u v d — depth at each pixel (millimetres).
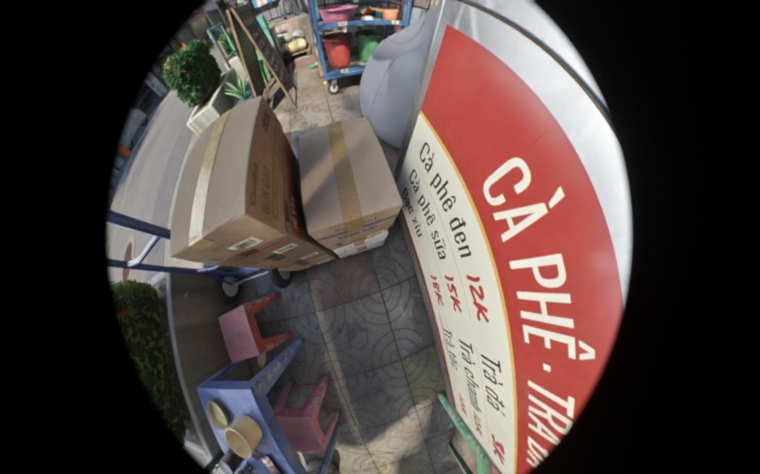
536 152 92
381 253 795
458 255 302
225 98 766
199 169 176
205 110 610
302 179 350
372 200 340
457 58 129
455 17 91
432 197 353
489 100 121
